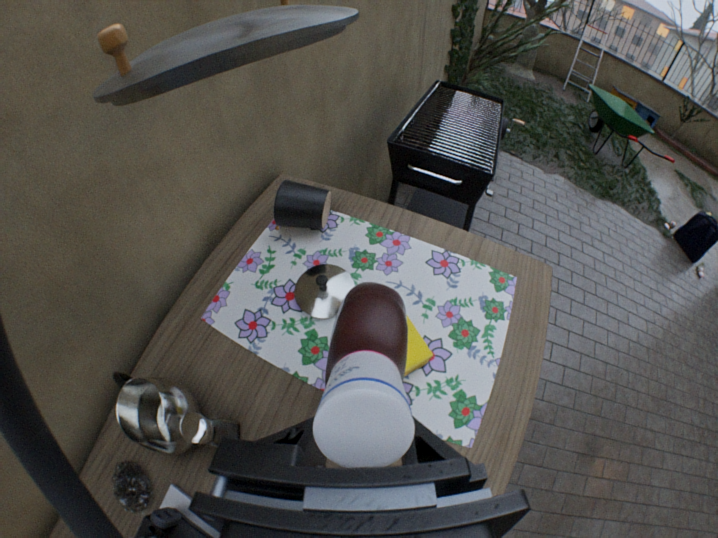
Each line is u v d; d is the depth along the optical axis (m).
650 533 0.515
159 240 0.385
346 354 0.162
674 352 1.019
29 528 0.142
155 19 0.204
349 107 0.814
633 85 2.892
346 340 0.177
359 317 0.189
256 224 0.525
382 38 0.792
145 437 0.271
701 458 0.629
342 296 0.424
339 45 0.607
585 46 2.953
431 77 1.610
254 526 0.055
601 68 3.073
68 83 0.154
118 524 0.208
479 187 0.712
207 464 0.292
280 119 0.555
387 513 0.059
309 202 0.457
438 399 0.351
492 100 0.971
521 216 1.615
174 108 0.313
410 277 0.456
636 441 0.802
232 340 0.400
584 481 0.762
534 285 0.443
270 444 0.084
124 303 0.344
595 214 1.655
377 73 0.884
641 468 0.715
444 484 0.069
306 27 0.102
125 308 0.347
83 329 0.271
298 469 0.075
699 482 0.563
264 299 0.437
